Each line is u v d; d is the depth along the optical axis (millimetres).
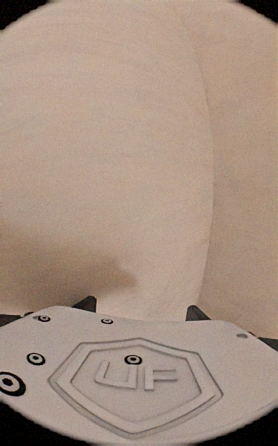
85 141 94
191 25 99
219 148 202
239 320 214
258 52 62
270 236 163
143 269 158
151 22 76
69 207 97
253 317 187
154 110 125
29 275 82
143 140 125
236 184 196
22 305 77
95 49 66
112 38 68
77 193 99
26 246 80
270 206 157
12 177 66
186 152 168
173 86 134
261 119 130
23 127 62
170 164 153
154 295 183
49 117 72
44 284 91
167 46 109
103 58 76
